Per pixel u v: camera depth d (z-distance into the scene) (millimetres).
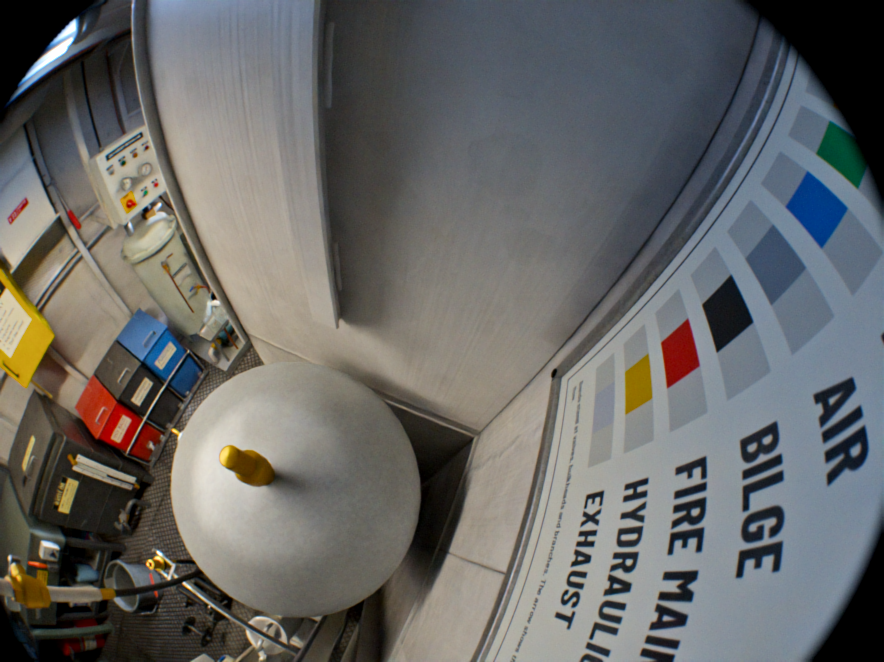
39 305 599
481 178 191
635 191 148
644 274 156
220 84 152
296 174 181
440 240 252
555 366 305
